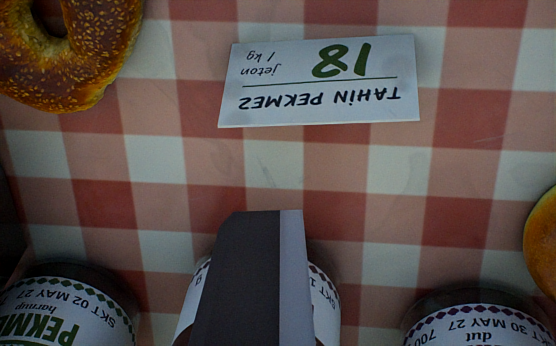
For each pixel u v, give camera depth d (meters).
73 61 0.352
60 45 0.358
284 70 0.344
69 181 0.420
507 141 0.375
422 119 0.374
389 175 0.394
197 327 0.070
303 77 0.339
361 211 0.409
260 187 0.408
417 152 0.385
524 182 0.387
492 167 0.385
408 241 0.417
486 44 0.349
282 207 0.414
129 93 0.384
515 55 0.350
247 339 0.064
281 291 0.074
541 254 0.379
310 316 0.068
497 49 0.350
